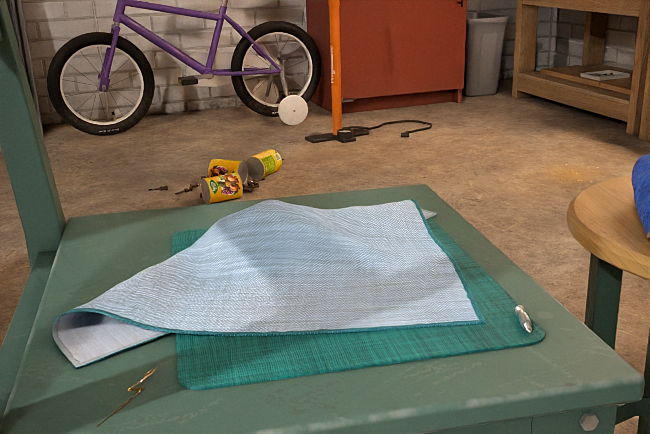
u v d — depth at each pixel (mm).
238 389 488
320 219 668
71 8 3156
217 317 574
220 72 3124
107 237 749
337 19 2770
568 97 3152
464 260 666
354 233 693
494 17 3601
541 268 1733
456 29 3317
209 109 3486
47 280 705
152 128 3159
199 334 552
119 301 576
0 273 1796
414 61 3296
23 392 493
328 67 3298
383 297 599
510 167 2487
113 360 527
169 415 464
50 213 762
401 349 526
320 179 2423
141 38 3286
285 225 649
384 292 607
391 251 669
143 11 3255
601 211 778
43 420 464
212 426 452
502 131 2941
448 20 3291
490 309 578
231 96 3503
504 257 676
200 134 3038
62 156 2777
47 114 3255
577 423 507
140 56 3003
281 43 3505
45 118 3253
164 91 3388
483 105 3397
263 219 649
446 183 2346
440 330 550
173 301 596
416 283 621
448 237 718
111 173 2554
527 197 2200
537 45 3972
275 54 3508
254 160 2420
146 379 503
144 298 591
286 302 595
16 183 746
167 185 2410
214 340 545
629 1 2756
